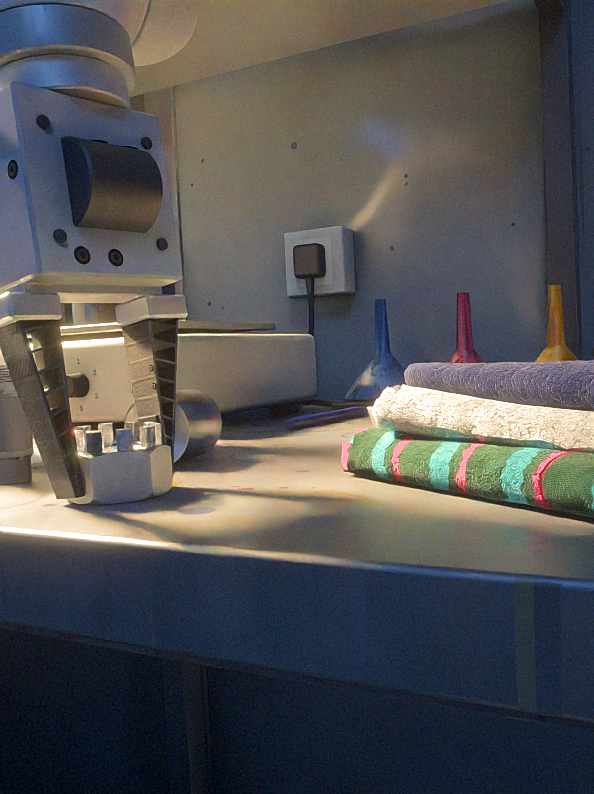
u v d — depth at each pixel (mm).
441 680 220
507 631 210
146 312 376
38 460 491
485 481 301
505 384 333
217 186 1078
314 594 238
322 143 999
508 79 884
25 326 342
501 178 896
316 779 1072
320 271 945
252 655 250
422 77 931
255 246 1056
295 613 241
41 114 329
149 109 1116
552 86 814
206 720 1148
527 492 282
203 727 1096
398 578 224
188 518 304
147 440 349
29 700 1333
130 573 272
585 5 839
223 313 1088
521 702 210
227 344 676
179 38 402
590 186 851
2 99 326
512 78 881
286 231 1032
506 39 881
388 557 232
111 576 276
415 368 381
